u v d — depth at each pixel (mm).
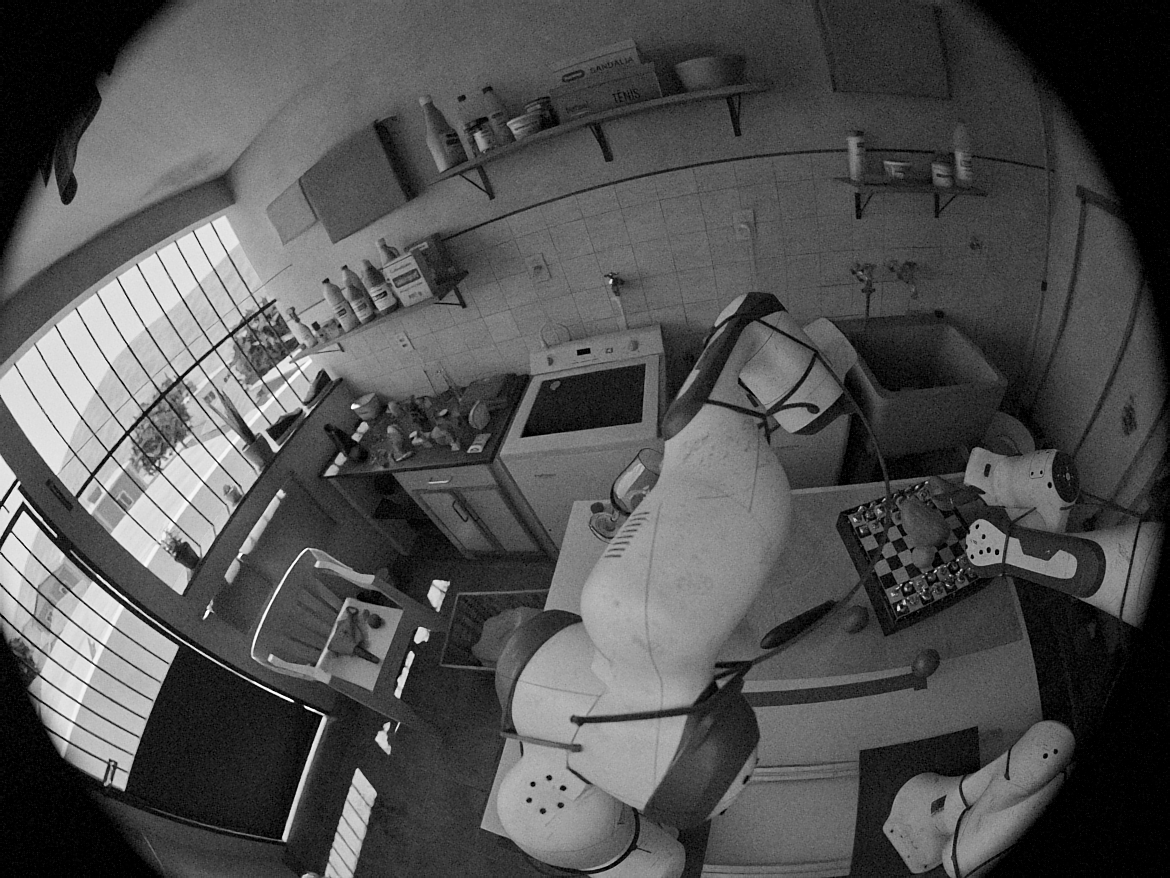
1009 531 286
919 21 444
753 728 194
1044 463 277
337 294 1518
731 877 408
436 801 1254
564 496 1512
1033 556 237
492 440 1632
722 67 751
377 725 1607
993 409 936
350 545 2159
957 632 577
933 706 499
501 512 1847
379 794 1301
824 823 437
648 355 1577
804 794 503
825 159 1016
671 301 1570
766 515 239
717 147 1101
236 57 528
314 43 728
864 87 717
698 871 436
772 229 1262
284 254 1646
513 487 1716
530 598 1708
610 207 1342
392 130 1193
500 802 219
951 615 613
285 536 1651
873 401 1122
